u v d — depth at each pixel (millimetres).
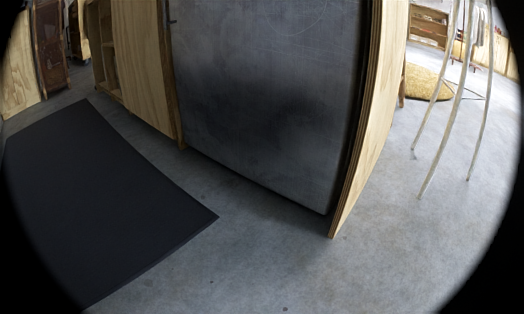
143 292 370
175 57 686
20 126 1015
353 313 332
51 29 1292
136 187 673
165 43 691
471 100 1385
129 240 490
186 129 793
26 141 848
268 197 670
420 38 4190
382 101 470
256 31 473
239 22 490
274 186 617
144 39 735
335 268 447
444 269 358
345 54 378
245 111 580
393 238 496
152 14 653
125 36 836
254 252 502
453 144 855
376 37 313
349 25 352
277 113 520
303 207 631
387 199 627
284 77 475
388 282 383
